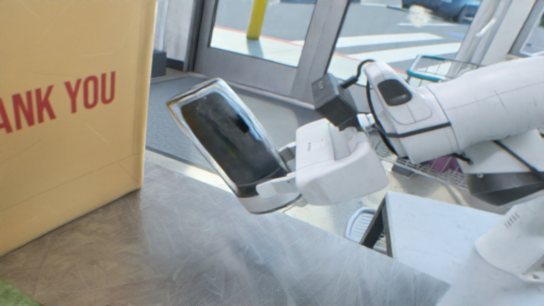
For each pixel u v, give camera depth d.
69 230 0.529
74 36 0.365
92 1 0.350
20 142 0.403
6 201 0.437
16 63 0.340
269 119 2.745
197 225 0.564
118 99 0.468
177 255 0.517
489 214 0.970
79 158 0.483
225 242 0.545
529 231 0.746
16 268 0.471
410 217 0.905
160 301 0.461
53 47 0.357
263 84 3.173
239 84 3.258
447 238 0.865
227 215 0.589
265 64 3.047
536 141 0.451
